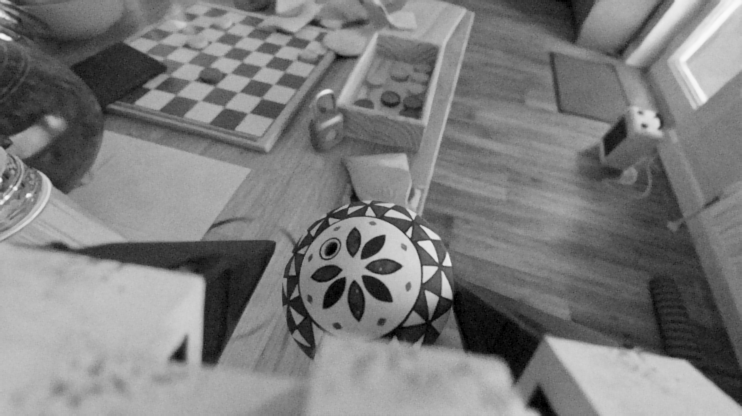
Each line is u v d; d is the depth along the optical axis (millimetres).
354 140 375
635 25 2059
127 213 287
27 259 53
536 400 71
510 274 1099
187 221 288
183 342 60
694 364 898
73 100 235
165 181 312
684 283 1143
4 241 164
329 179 335
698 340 1019
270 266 270
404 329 106
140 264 64
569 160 1493
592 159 1513
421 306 109
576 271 1131
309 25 537
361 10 592
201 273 70
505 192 1330
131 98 367
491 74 1901
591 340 82
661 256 1206
